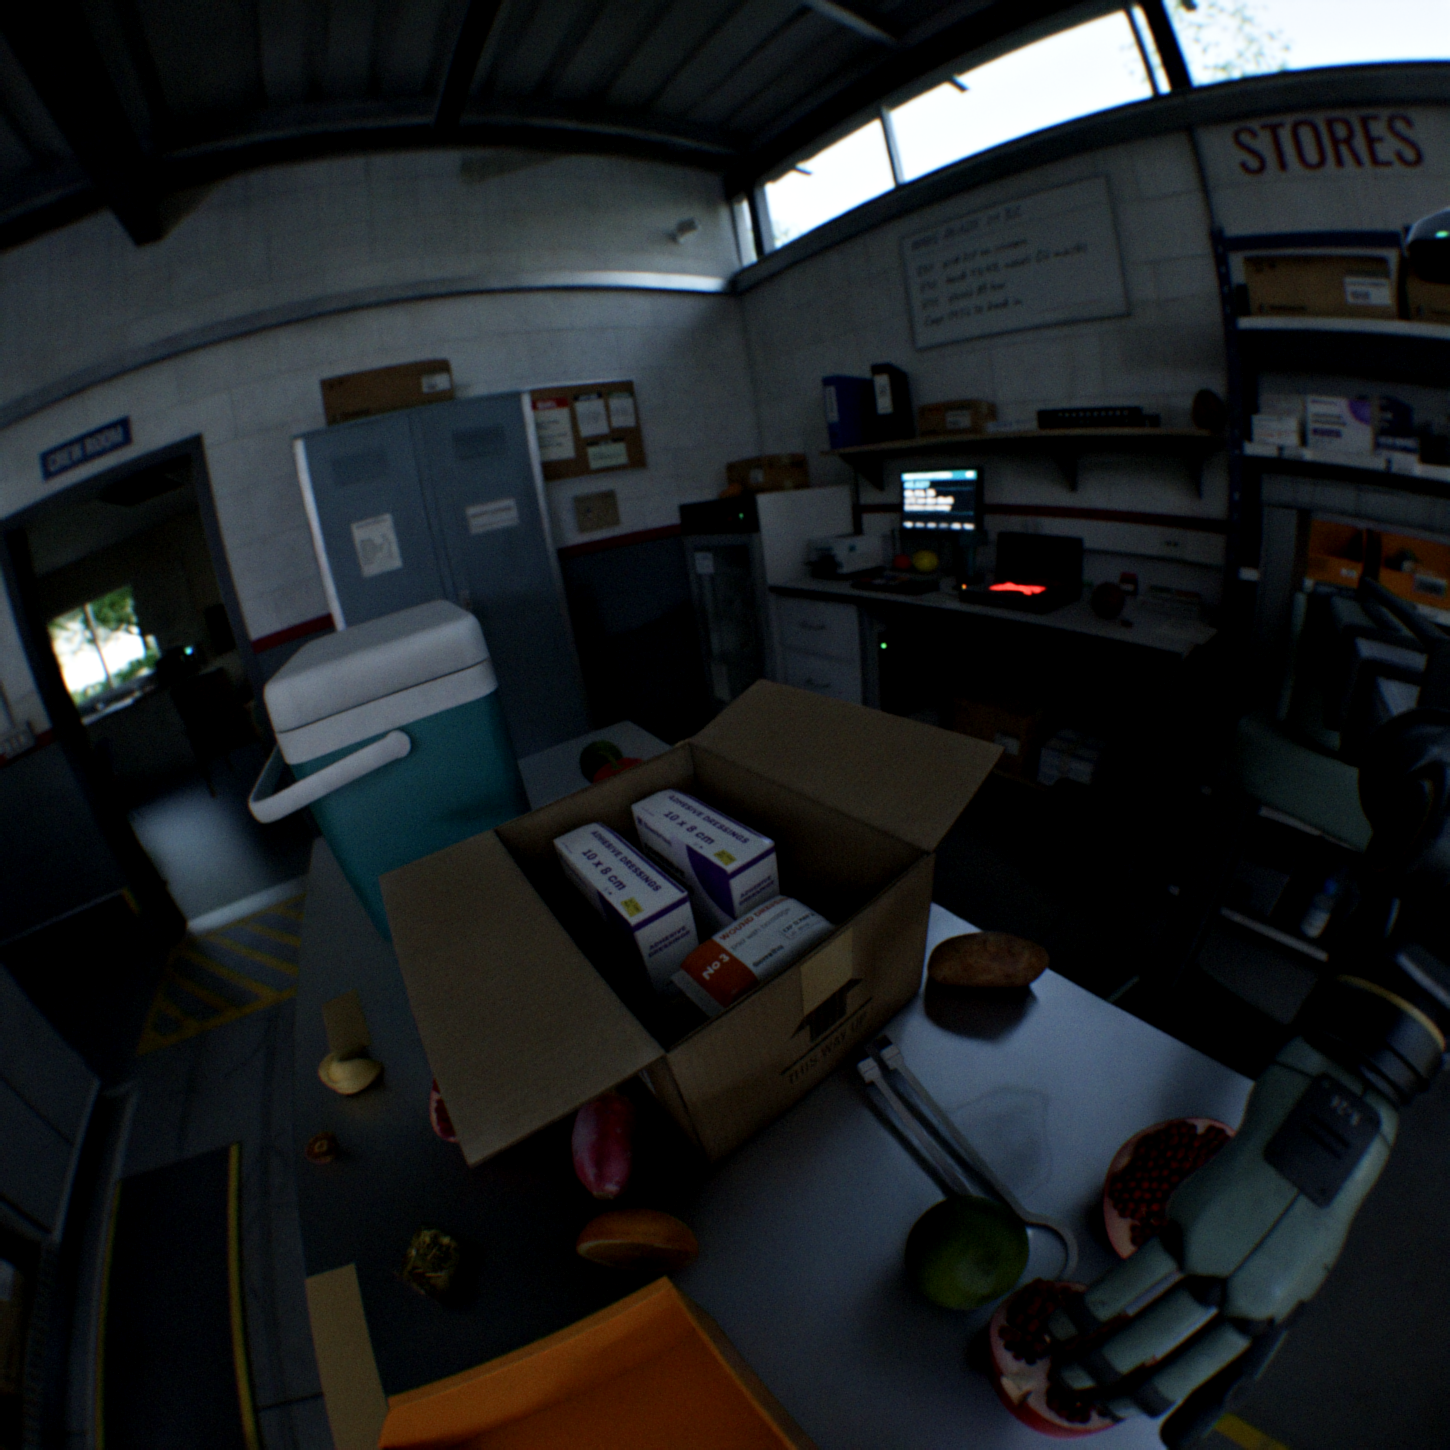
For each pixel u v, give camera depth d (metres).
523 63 1.177
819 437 2.565
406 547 1.745
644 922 0.412
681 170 2.120
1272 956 1.110
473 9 0.651
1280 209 0.645
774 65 1.402
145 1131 0.908
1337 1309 0.296
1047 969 0.434
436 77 1.124
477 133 1.559
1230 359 0.777
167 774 4.121
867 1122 0.343
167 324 1.174
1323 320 0.556
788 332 2.422
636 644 2.875
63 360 0.931
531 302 2.033
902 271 1.780
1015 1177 0.275
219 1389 0.355
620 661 2.850
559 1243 0.274
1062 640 1.347
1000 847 1.899
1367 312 0.483
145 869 1.713
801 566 2.433
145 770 3.914
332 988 0.507
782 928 0.390
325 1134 0.325
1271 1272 0.071
